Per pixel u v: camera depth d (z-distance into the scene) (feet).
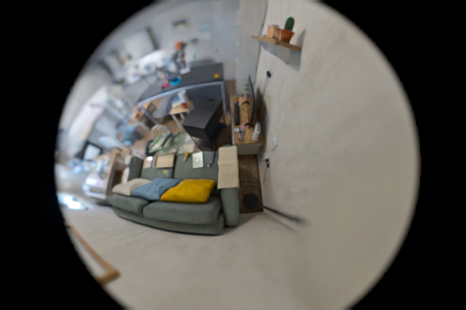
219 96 6.041
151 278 0.422
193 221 1.671
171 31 2.828
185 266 0.795
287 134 2.167
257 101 4.298
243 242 1.588
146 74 5.003
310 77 1.027
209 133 3.820
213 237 1.847
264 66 2.636
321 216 0.279
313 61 0.817
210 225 1.862
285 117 2.137
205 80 3.868
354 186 0.208
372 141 0.425
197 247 1.352
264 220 2.948
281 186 2.643
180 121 6.129
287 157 2.271
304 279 0.185
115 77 3.831
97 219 0.928
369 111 0.386
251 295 0.429
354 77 0.394
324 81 0.811
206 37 4.195
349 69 0.399
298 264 0.251
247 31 1.762
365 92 0.355
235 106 4.270
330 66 0.607
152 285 0.343
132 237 1.056
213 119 3.729
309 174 1.500
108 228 0.897
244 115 4.276
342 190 0.254
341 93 0.641
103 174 1.944
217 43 4.662
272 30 0.930
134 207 1.599
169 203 1.922
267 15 1.042
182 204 1.936
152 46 3.076
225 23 3.023
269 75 2.326
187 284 0.509
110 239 0.647
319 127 1.165
